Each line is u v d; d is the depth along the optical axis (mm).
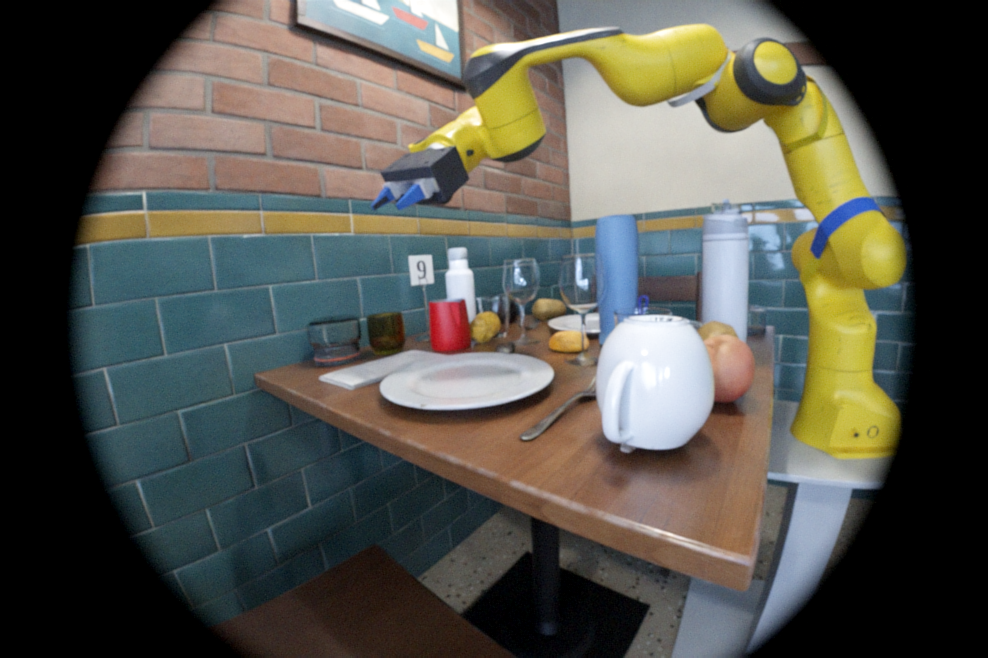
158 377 565
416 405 427
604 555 1095
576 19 1495
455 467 339
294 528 760
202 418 623
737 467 285
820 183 506
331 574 539
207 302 625
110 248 497
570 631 817
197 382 616
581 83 1544
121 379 519
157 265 558
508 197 1309
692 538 215
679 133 1343
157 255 557
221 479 647
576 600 921
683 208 1388
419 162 557
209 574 616
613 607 891
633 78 531
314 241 780
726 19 1145
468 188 1152
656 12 1291
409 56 913
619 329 328
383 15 851
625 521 240
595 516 252
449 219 1091
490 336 817
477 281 1199
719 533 216
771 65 436
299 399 552
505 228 1303
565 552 1125
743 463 289
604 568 1043
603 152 1543
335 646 411
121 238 511
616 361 313
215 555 630
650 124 1403
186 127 570
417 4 929
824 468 504
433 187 547
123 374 522
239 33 611
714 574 203
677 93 554
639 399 297
